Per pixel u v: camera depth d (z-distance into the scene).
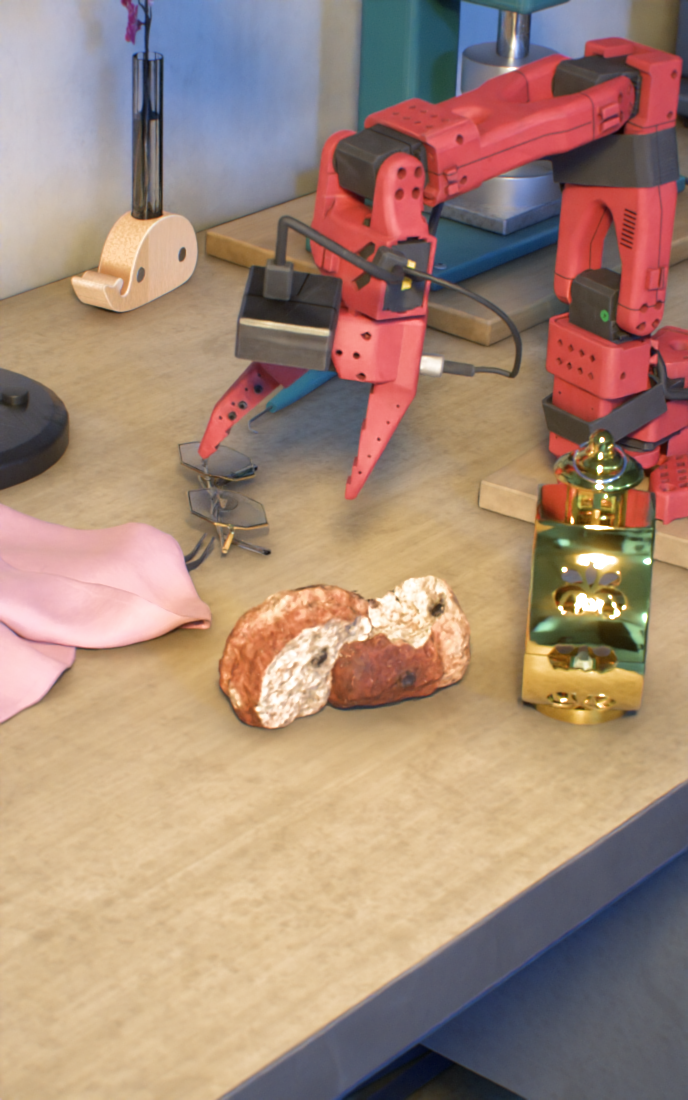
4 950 1.083
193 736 1.242
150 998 1.057
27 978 1.066
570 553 1.226
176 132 1.827
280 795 1.198
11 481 1.480
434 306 1.708
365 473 1.309
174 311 1.729
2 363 1.641
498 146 1.269
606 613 1.309
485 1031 1.608
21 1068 1.014
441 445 1.552
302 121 1.928
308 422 1.575
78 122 1.750
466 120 1.257
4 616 1.293
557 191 1.825
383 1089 1.979
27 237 1.746
